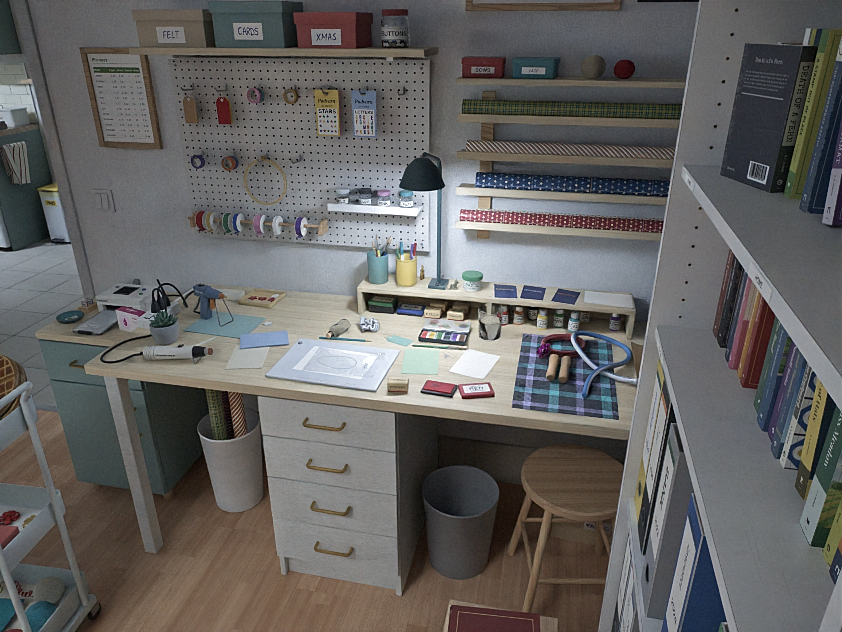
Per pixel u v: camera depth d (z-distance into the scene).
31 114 5.190
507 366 1.861
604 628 1.434
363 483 1.851
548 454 1.951
